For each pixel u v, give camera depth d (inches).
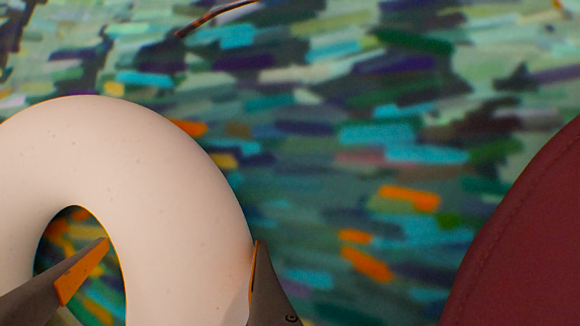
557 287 3.54
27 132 5.59
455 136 6.30
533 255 3.77
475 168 6.13
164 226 4.78
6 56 9.34
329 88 6.96
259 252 5.15
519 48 6.27
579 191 3.69
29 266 7.13
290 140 6.96
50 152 5.41
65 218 7.87
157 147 5.31
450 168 6.23
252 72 7.38
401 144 6.49
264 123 7.14
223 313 4.72
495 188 6.00
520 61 6.23
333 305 6.30
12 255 6.52
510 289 3.82
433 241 6.10
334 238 6.49
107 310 7.26
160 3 8.24
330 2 7.26
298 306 6.43
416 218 6.23
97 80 8.29
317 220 6.61
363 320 6.14
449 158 6.26
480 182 6.08
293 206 6.75
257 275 4.47
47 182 5.67
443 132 6.36
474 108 6.30
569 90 5.94
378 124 6.64
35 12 9.34
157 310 4.54
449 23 6.64
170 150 5.38
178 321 4.50
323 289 6.38
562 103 5.94
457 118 6.34
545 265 3.66
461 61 6.48
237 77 7.44
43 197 6.03
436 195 6.21
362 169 6.58
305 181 6.77
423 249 6.12
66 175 5.39
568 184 3.77
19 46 9.26
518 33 6.31
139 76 8.01
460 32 6.57
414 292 6.03
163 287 4.59
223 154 7.23
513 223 4.06
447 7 6.70
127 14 8.43
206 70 7.63
